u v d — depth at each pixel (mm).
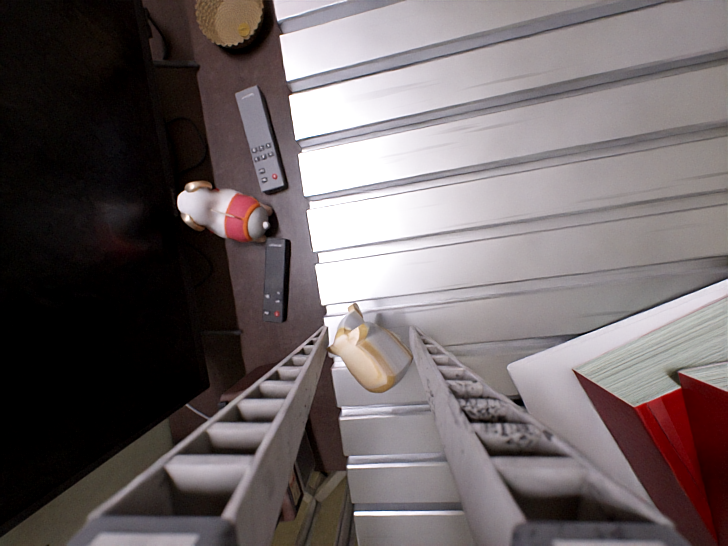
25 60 279
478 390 83
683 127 156
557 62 161
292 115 184
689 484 126
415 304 190
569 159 175
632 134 159
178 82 495
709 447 117
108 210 345
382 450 199
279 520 404
